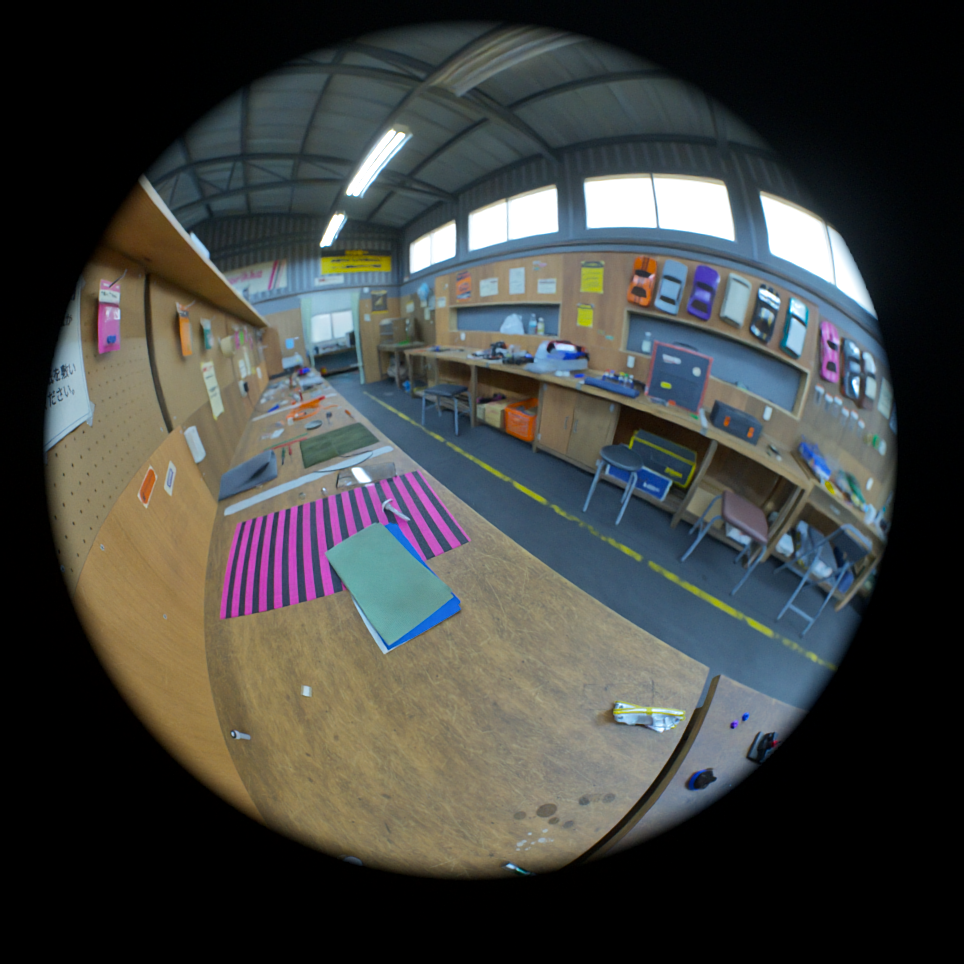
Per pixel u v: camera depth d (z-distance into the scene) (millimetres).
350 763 86
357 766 84
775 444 807
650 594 903
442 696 191
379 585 328
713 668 405
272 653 188
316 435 820
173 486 237
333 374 6258
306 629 242
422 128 953
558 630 268
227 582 259
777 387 763
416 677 212
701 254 884
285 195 1570
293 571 326
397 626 271
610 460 1274
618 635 242
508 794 67
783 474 560
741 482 1128
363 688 186
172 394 270
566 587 331
